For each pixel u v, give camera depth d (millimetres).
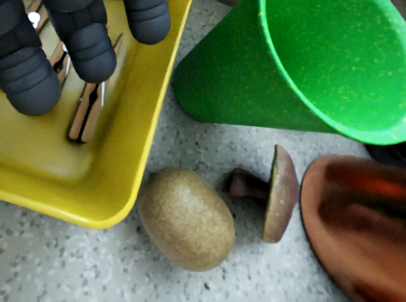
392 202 180
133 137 137
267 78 115
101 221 108
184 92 186
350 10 152
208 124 208
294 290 193
